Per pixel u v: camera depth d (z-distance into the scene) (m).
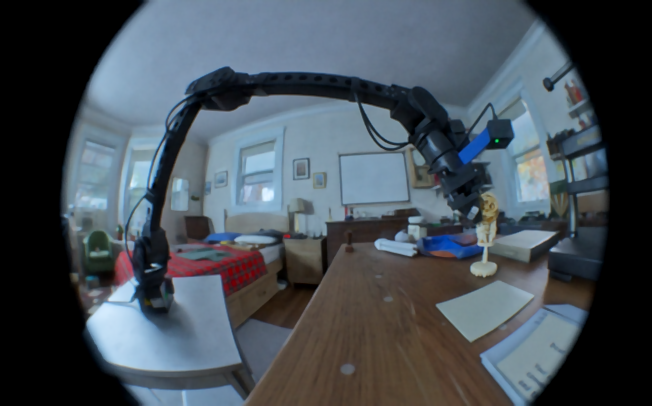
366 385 0.057
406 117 0.245
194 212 2.408
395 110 0.240
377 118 2.164
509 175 1.241
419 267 0.275
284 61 1.268
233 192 2.441
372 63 1.368
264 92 0.216
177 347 0.091
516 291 0.082
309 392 0.052
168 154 0.181
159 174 0.172
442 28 0.634
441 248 0.347
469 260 0.241
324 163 2.236
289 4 0.557
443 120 0.207
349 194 2.140
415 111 0.221
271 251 1.684
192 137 2.189
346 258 0.408
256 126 2.449
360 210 2.121
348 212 2.143
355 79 0.212
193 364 0.080
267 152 2.590
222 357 0.123
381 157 2.106
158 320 0.117
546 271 0.065
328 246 1.670
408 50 1.078
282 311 1.261
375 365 0.075
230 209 2.449
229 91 0.169
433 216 1.961
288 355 0.087
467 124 1.918
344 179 2.163
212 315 0.223
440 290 0.168
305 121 2.333
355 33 0.953
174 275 0.529
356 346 0.100
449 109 1.948
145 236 0.156
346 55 1.264
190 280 0.356
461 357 0.053
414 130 0.279
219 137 2.561
